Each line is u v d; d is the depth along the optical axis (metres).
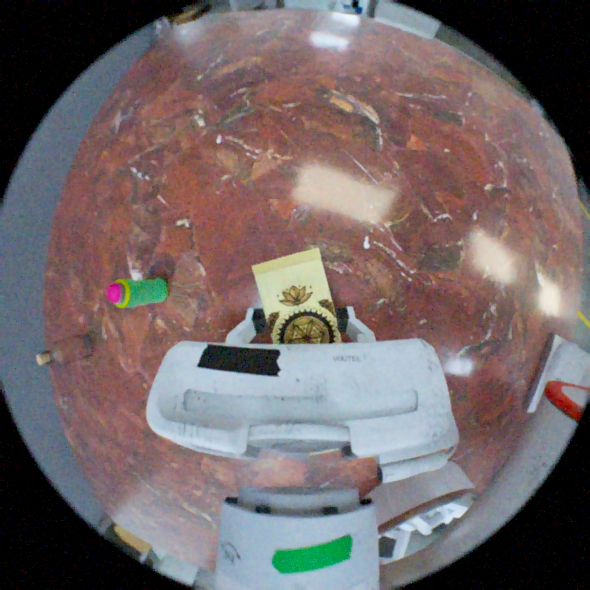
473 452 0.207
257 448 0.109
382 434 0.085
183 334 0.217
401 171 0.192
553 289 0.182
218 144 0.201
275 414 0.101
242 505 0.060
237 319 0.212
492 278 0.192
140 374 0.226
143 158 0.207
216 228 0.207
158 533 0.279
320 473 0.221
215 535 0.253
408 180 0.192
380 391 0.105
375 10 0.650
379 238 0.199
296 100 0.192
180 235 0.210
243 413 0.101
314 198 0.200
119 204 0.213
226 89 0.194
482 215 0.188
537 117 0.148
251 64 0.189
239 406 0.104
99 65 0.124
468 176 0.185
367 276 0.202
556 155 0.154
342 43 0.176
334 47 0.178
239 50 0.186
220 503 0.238
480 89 0.163
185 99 0.198
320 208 0.200
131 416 0.234
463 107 0.174
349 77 0.184
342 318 0.164
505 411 0.200
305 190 0.200
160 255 0.213
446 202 0.191
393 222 0.197
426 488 0.166
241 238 0.207
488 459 0.207
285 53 0.184
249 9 0.693
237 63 0.189
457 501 0.132
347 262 0.202
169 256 0.212
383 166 0.193
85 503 0.238
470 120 0.175
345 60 0.181
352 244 0.201
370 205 0.197
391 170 0.193
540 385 0.175
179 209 0.208
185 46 0.187
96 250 0.220
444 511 0.151
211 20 0.177
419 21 0.597
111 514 0.303
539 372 0.185
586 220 0.744
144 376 0.226
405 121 0.185
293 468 0.222
